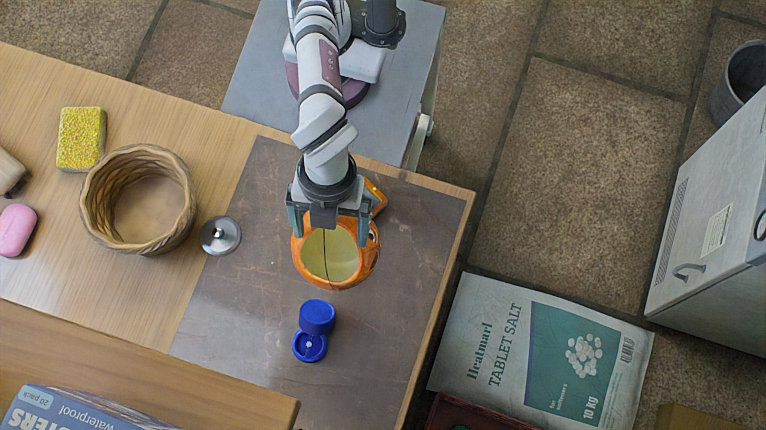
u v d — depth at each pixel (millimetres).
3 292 1303
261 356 1279
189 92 2396
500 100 2405
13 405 453
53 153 1371
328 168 875
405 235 1339
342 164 885
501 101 2405
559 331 2113
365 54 1448
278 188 1359
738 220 1659
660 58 2454
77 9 2469
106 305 1300
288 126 1604
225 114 1397
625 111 2403
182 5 2477
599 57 2452
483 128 2379
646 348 2185
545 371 2074
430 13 1681
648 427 2144
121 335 1286
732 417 2156
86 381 573
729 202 1753
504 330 2108
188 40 2444
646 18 2493
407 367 1278
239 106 1615
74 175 1361
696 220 1957
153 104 1400
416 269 1323
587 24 2483
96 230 1232
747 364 2196
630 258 2274
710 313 1942
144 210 1337
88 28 2451
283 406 570
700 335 2167
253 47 1652
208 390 573
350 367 1276
